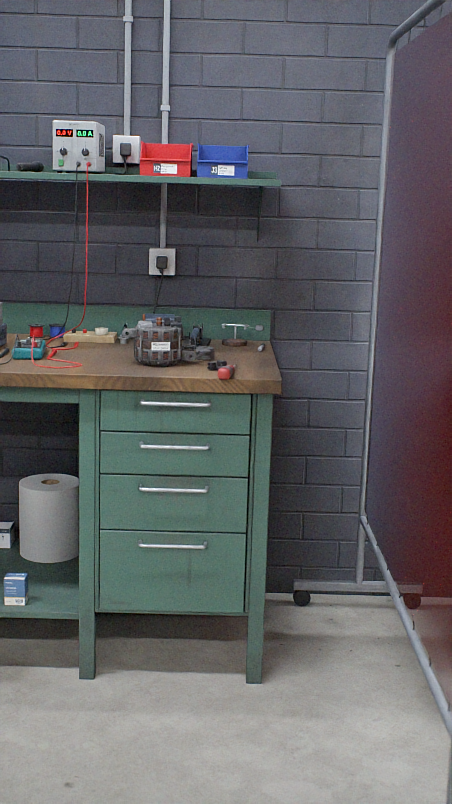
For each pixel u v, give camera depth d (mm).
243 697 2843
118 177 2990
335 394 3427
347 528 3527
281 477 3487
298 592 3457
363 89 3219
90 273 3338
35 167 3147
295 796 2390
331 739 2641
